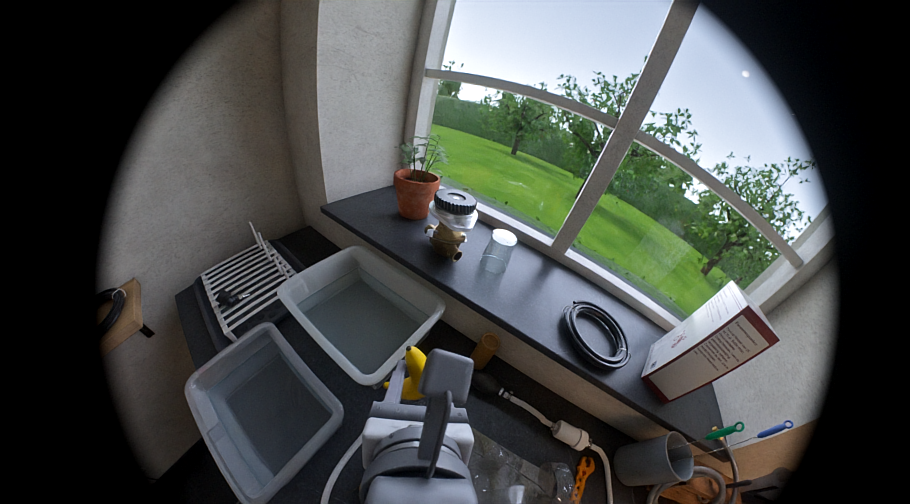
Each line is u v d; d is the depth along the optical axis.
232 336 0.351
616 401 0.407
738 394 0.334
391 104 0.543
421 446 0.095
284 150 0.518
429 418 0.098
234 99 0.301
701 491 0.246
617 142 0.391
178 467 0.434
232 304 0.366
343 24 0.272
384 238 0.511
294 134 0.477
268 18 0.223
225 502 0.491
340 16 0.253
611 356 0.418
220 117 0.299
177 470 0.427
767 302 0.320
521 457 0.376
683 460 0.284
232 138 0.359
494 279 0.501
